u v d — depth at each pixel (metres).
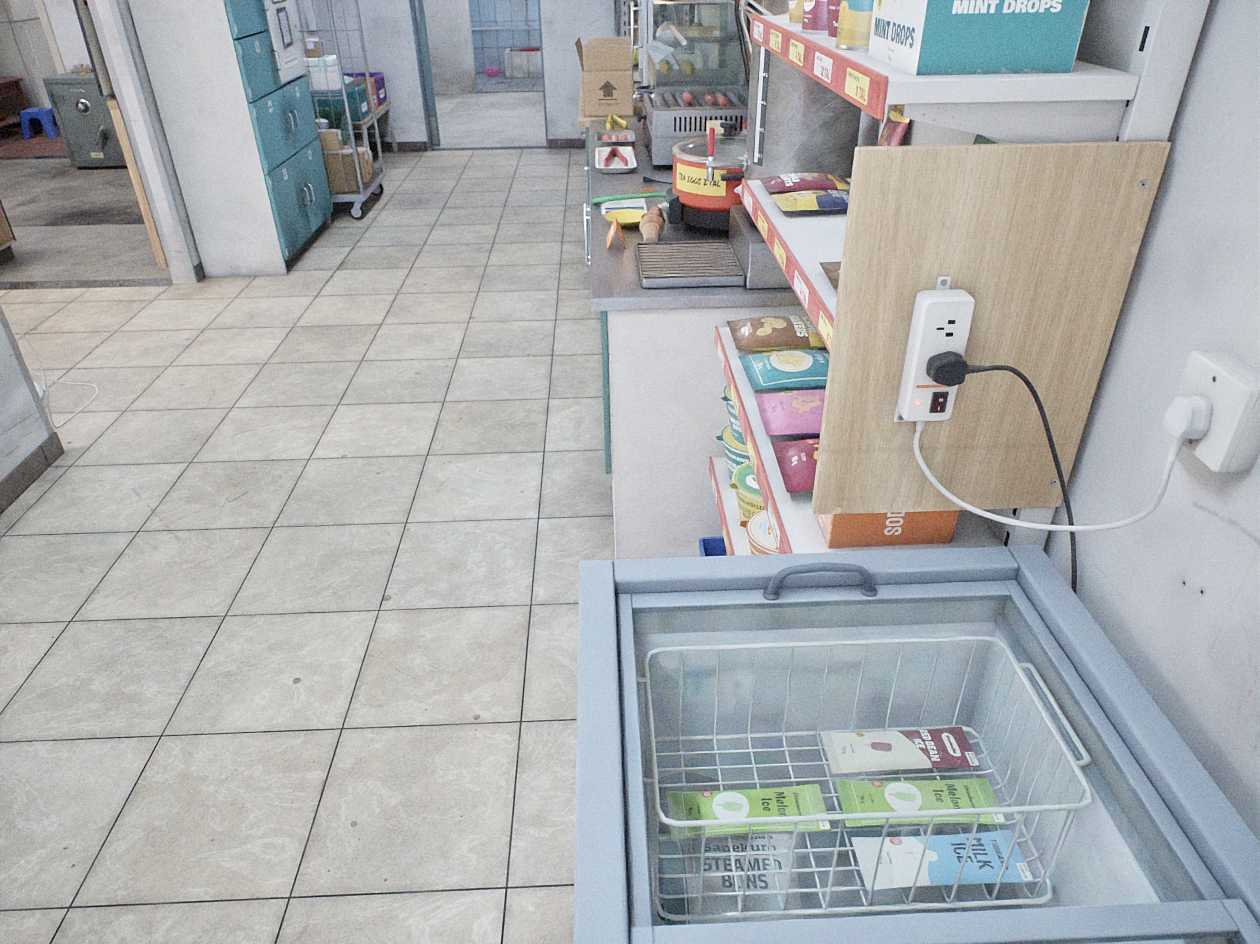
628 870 0.740
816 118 1.686
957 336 0.927
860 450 1.035
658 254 1.972
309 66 4.995
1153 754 0.813
